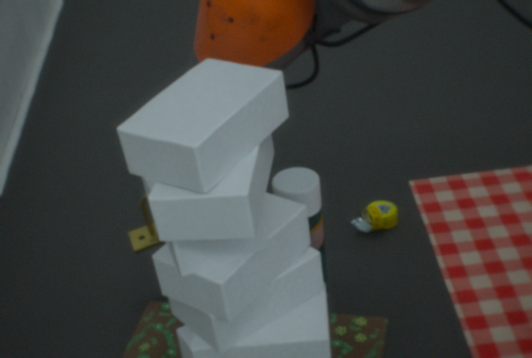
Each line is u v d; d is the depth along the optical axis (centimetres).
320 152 158.8
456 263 129.8
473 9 203.1
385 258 132.6
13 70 183.0
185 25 211.7
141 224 146.0
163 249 95.6
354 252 134.5
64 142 171.0
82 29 216.0
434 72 179.6
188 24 212.0
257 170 88.5
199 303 94.1
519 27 193.0
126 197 153.1
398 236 136.6
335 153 158.1
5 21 181.1
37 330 127.0
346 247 135.7
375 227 136.1
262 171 90.9
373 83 178.3
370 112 168.8
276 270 97.1
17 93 184.0
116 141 169.4
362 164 154.3
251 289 94.1
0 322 129.2
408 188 146.9
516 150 153.1
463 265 129.3
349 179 150.8
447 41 190.7
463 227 136.7
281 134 165.4
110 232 145.1
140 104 180.8
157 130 84.8
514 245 131.9
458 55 184.8
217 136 83.8
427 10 205.1
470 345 115.9
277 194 116.8
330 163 155.5
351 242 136.6
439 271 128.9
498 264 128.7
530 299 122.0
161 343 121.7
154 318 126.1
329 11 110.0
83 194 155.2
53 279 136.3
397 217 140.7
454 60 183.1
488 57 182.7
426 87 174.8
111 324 126.5
